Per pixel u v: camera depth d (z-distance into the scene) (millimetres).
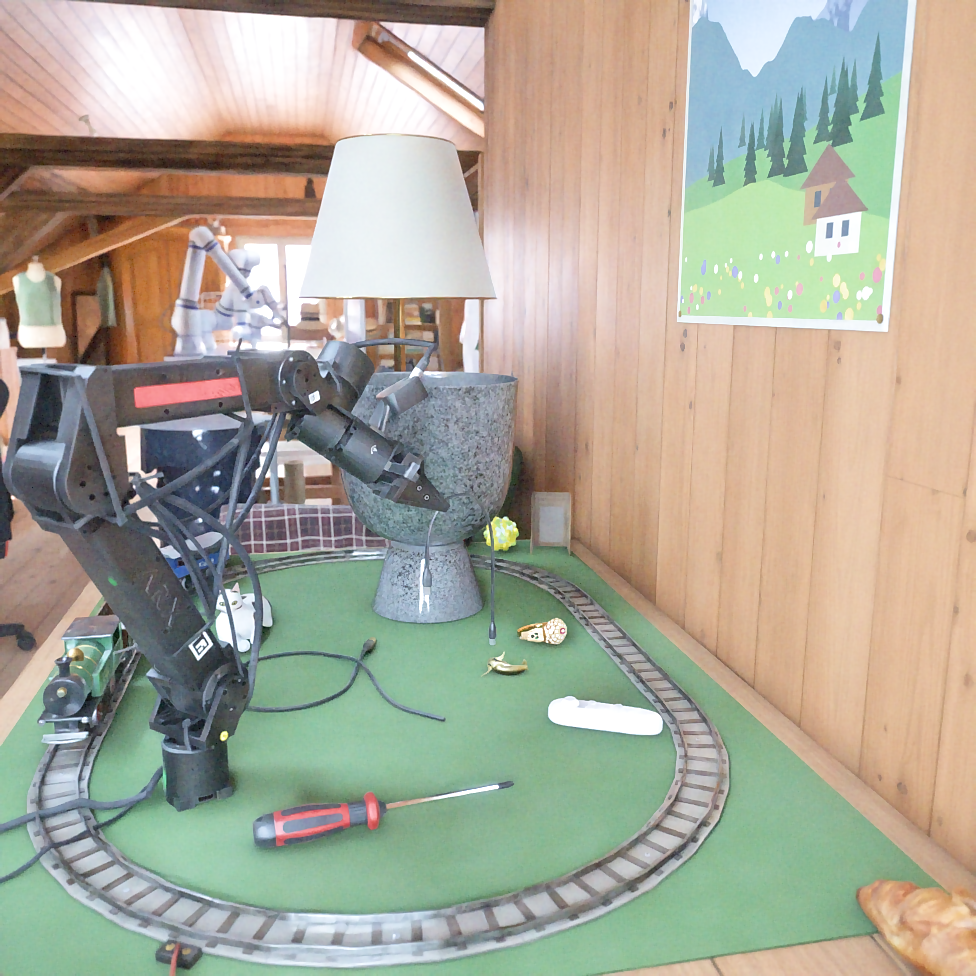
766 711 1079
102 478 720
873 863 782
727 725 1038
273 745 988
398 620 1373
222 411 841
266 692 1123
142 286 10340
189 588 1490
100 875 757
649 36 1406
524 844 808
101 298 10280
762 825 839
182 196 8103
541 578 1580
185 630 828
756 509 1129
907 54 818
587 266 1751
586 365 1780
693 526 1314
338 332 11238
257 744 991
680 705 1081
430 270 1582
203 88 8409
